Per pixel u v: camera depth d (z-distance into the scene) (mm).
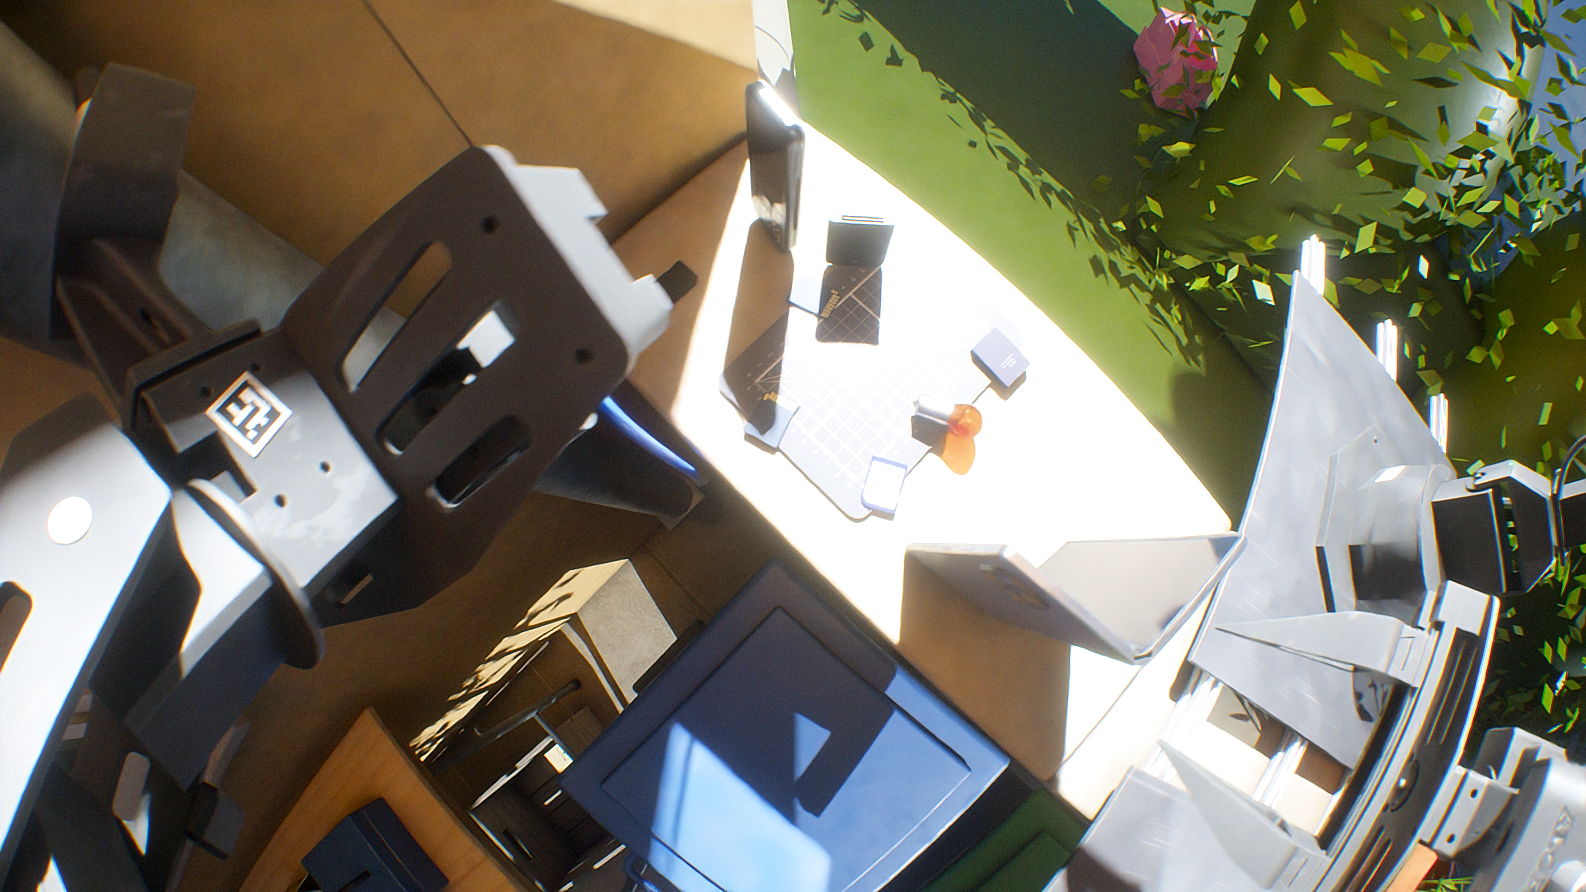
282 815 484
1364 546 259
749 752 535
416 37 143
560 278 67
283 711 368
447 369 102
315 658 61
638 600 1201
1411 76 334
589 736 1041
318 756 499
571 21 196
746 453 328
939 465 327
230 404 55
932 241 357
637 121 289
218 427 52
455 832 468
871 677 562
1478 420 517
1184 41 967
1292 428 304
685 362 340
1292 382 311
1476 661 67
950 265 353
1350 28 386
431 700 769
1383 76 385
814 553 317
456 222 63
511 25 174
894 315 343
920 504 322
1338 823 96
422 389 99
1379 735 100
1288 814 266
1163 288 1295
